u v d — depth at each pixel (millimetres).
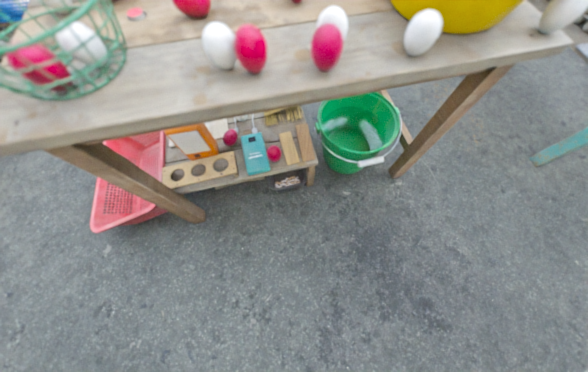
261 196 821
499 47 341
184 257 731
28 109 287
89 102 292
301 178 815
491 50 338
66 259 727
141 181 469
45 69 256
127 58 328
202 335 642
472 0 295
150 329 648
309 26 361
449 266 723
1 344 632
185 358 620
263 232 766
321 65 291
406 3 347
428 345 634
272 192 828
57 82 259
